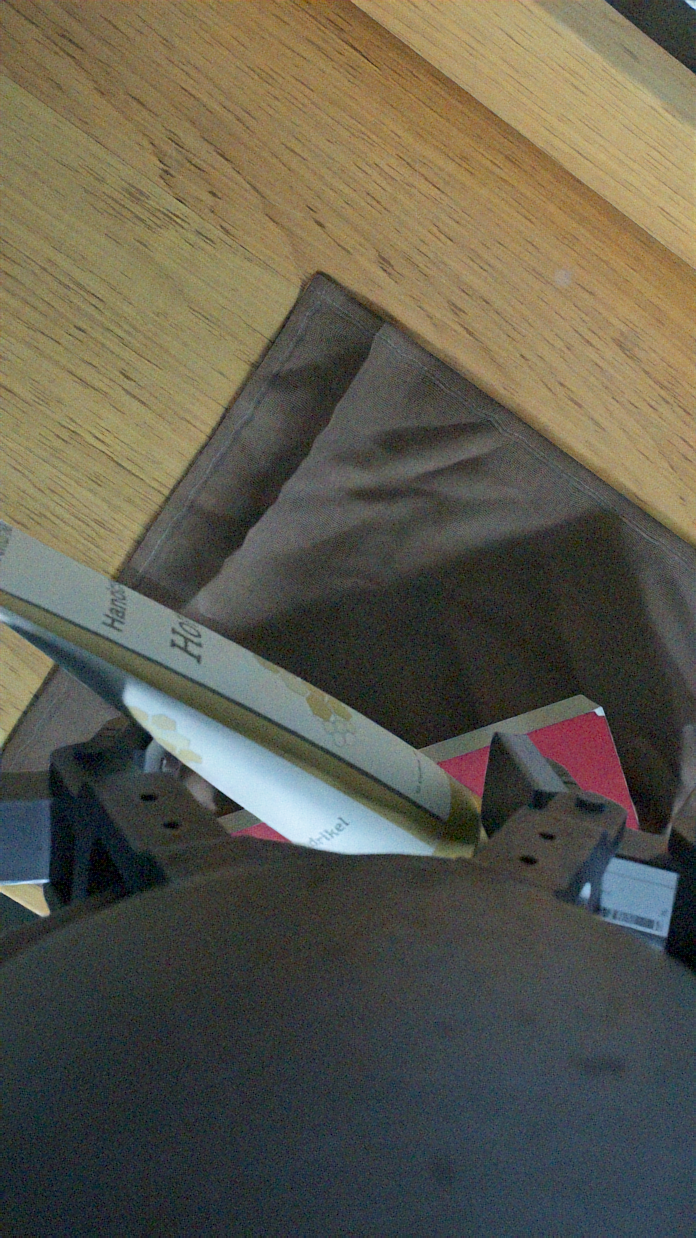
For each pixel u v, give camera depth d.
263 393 0.346
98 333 0.341
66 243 0.336
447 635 0.362
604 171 0.329
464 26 0.303
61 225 0.335
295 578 0.355
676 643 0.369
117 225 0.337
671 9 0.285
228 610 0.355
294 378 0.346
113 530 0.350
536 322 0.351
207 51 0.332
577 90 0.296
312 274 0.343
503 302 0.350
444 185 0.343
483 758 0.342
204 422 0.347
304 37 0.333
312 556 0.355
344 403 0.349
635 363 0.356
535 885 0.089
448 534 0.358
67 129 0.331
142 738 0.146
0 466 0.344
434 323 0.349
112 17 0.328
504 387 0.354
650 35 0.301
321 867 0.051
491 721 0.368
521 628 0.364
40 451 0.344
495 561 0.360
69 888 0.128
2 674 0.353
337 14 0.333
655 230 0.344
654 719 0.373
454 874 0.052
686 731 0.375
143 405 0.345
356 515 0.354
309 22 0.333
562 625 0.365
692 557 0.365
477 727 0.368
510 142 0.343
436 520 0.357
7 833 0.124
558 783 0.148
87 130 0.332
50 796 0.127
